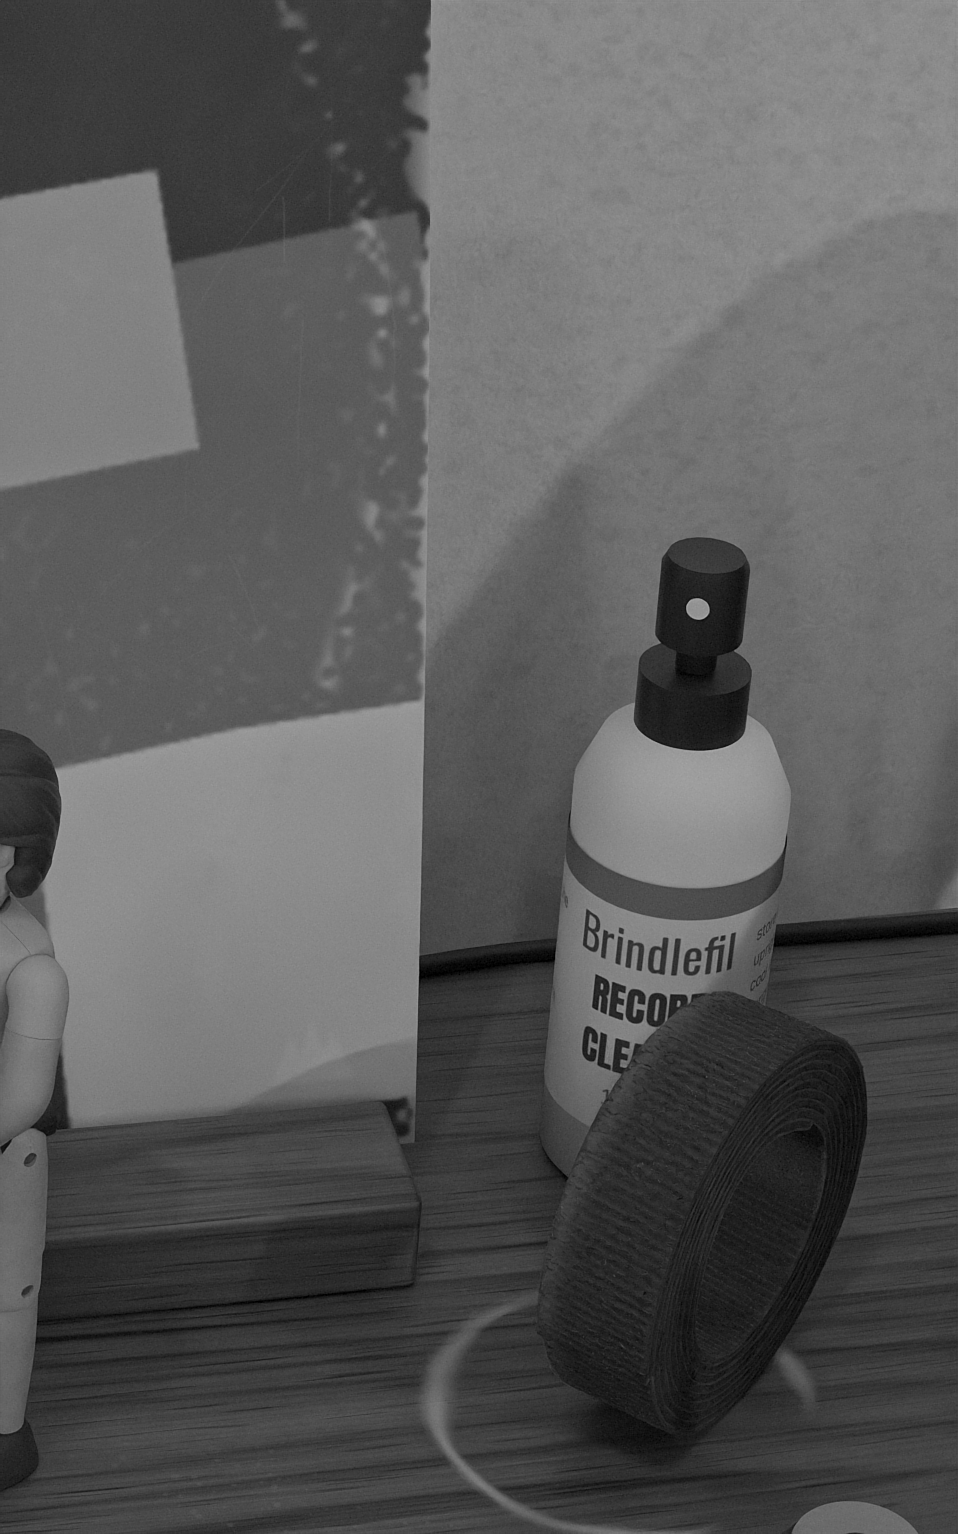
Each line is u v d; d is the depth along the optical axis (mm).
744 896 659
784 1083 604
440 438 777
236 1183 668
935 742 837
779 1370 649
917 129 755
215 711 662
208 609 655
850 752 834
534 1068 738
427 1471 627
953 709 833
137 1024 682
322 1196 664
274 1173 670
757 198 758
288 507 650
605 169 750
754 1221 647
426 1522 615
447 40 731
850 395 786
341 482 650
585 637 808
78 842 667
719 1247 648
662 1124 594
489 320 765
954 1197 695
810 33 740
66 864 669
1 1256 595
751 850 654
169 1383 649
